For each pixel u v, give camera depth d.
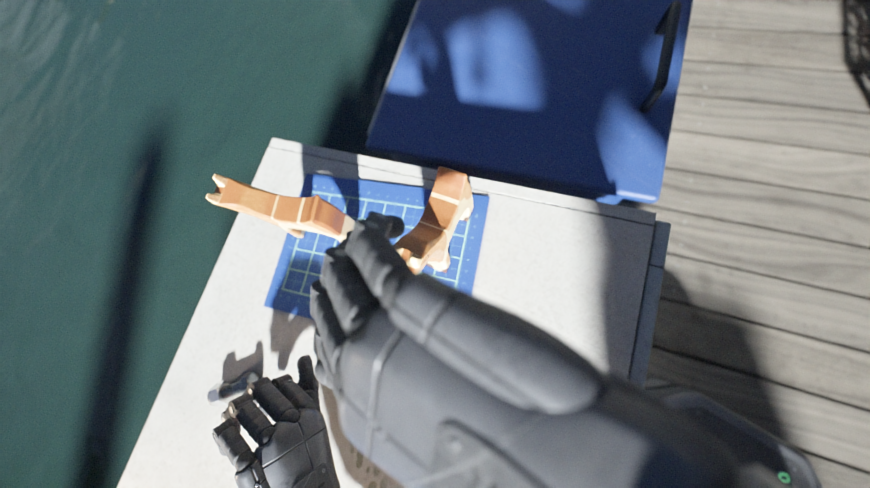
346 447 0.331
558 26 0.545
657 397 0.081
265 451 0.251
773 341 0.910
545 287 0.330
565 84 0.514
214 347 0.394
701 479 0.066
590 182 0.465
